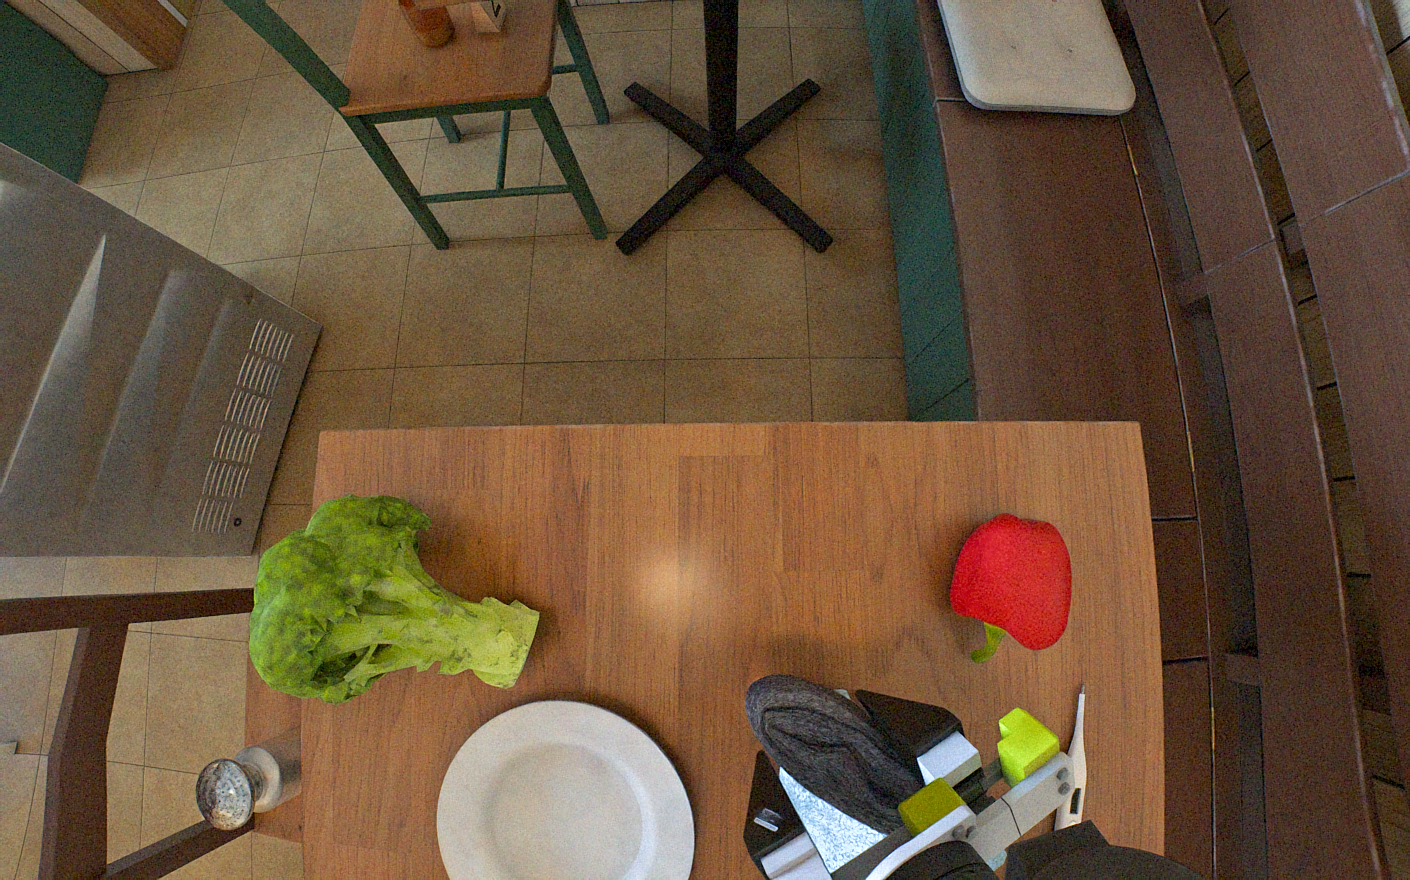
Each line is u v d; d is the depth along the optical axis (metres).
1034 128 0.778
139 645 1.105
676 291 1.213
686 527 0.390
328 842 0.356
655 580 0.385
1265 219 0.566
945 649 0.372
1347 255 0.481
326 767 0.366
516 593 0.385
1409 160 0.431
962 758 0.206
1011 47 0.769
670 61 1.324
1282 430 0.557
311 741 0.369
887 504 0.390
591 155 1.280
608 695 0.372
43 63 1.247
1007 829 0.192
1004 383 0.710
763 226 1.236
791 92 1.262
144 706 1.081
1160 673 0.364
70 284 0.665
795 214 1.201
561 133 0.923
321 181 1.295
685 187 1.209
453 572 0.389
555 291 1.221
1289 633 0.538
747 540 0.388
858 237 1.226
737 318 1.199
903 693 0.368
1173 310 0.724
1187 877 0.097
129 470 0.807
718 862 0.351
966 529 0.385
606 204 1.255
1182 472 0.684
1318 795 0.490
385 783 0.364
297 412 1.190
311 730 0.371
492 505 0.396
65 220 0.641
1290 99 0.524
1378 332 0.457
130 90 1.387
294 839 0.614
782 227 1.234
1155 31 0.691
